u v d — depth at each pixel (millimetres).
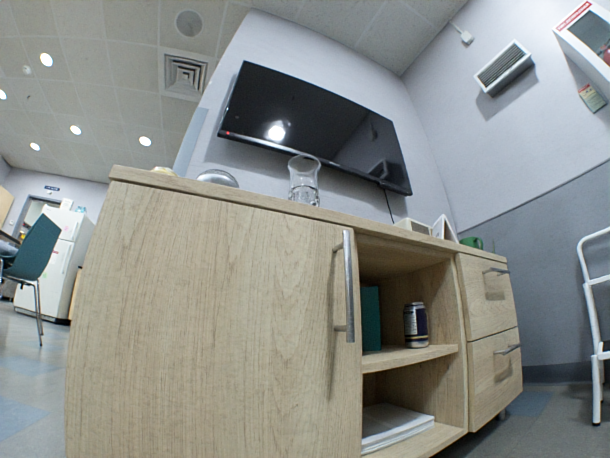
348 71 1533
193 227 307
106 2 1112
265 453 232
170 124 2611
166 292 263
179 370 235
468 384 443
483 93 1165
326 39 1659
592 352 488
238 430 233
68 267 2425
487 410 417
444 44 1463
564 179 720
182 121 2589
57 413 401
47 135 2327
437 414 471
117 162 3182
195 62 1879
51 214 2465
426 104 1672
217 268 302
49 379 599
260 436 240
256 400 258
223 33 1640
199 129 821
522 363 773
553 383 600
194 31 1576
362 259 560
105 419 173
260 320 301
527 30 792
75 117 2189
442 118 1509
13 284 2698
